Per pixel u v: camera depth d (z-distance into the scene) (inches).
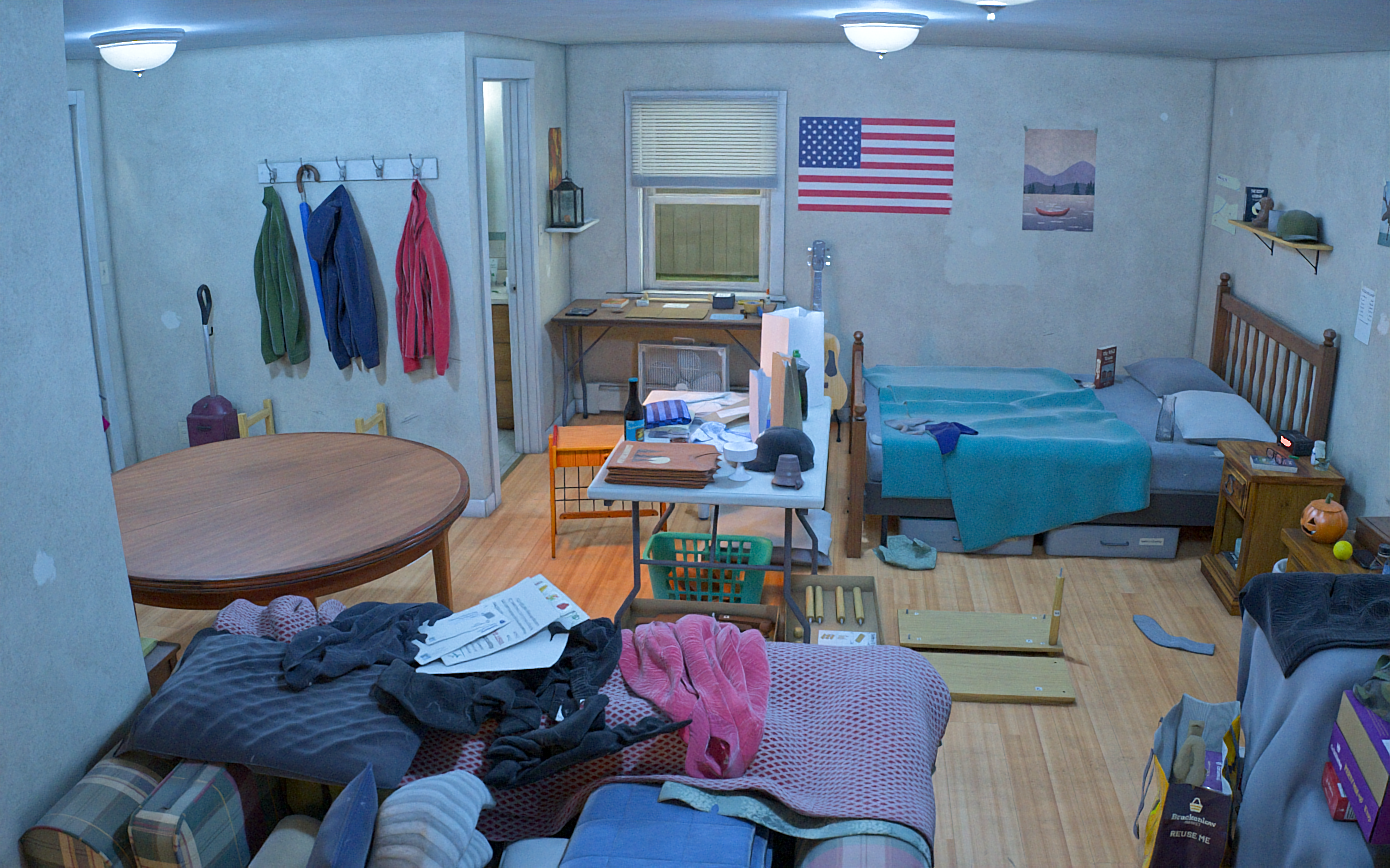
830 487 228.19
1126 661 157.07
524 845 86.66
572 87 257.74
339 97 192.63
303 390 209.51
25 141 77.84
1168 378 213.05
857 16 146.29
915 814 81.96
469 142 193.52
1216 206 240.06
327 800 90.19
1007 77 245.47
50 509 83.16
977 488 189.46
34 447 80.95
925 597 178.84
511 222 234.62
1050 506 188.85
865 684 93.56
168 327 209.36
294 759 83.08
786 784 87.38
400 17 145.85
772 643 101.48
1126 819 121.35
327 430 211.24
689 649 96.53
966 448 188.44
